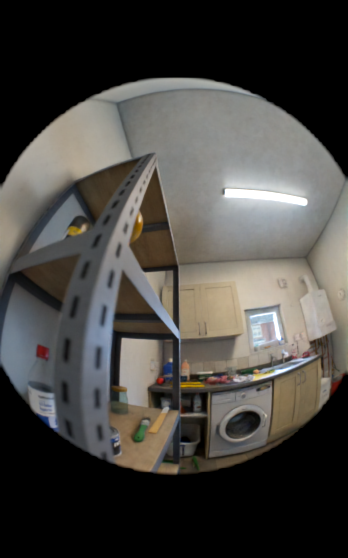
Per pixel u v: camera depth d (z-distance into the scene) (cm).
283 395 77.7
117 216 16.3
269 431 58.3
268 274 211.7
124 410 42.2
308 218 141.1
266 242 194.3
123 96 39.2
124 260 17.8
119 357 66.7
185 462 50.6
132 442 18.8
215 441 66.9
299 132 49.7
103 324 11.6
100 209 55.3
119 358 66.4
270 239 188.1
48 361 27.0
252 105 46.0
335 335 117.2
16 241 20.8
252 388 92.4
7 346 13.9
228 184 125.7
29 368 18.7
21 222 21.6
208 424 79.0
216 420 81.3
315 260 184.9
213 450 59.9
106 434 6.3
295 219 148.8
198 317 164.4
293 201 120.5
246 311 196.2
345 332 94.1
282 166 93.3
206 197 141.7
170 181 126.4
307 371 81.9
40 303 29.7
